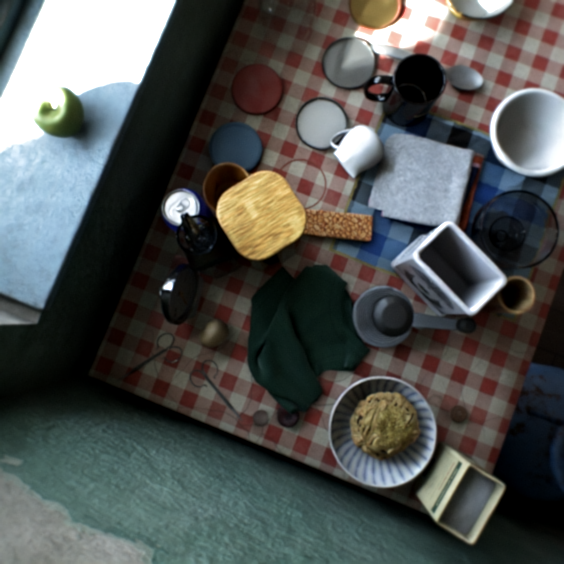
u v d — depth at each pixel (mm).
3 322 625
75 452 606
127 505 528
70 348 848
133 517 509
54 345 783
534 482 1137
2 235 687
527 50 924
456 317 884
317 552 595
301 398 857
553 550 1040
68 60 708
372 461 847
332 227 883
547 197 900
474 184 893
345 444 846
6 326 627
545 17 929
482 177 904
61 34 711
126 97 703
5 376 671
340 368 875
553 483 1099
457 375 876
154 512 536
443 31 928
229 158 897
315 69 922
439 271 881
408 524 833
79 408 763
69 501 491
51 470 538
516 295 827
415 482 861
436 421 869
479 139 909
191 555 481
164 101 836
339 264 892
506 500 1379
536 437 1124
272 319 881
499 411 870
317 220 884
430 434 825
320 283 868
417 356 879
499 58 923
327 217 884
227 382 876
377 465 843
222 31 981
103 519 483
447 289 737
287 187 703
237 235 698
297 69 923
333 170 907
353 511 790
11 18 704
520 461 1136
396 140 898
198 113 918
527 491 1155
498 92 918
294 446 867
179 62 835
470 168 880
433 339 881
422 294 871
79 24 712
